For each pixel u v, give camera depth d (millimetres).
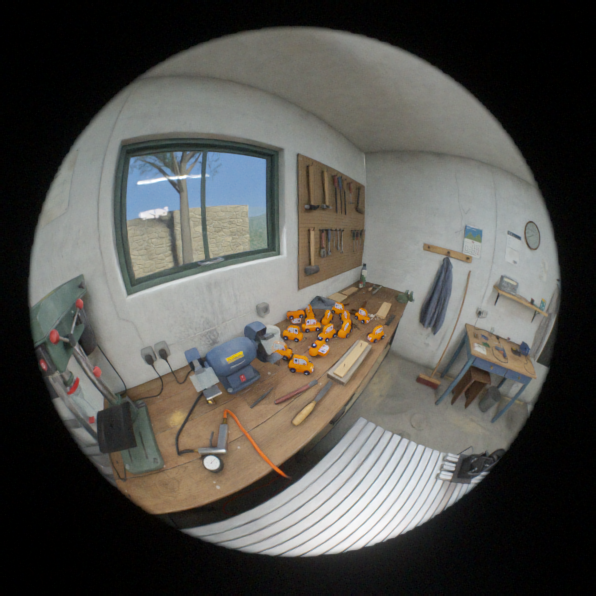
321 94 492
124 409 232
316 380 642
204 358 750
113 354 387
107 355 360
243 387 601
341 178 1139
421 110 346
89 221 220
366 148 1220
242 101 428
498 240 617
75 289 168
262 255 958
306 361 683
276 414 499
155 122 233
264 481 604
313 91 467
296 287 1147
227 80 284
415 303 1506
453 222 970
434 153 798
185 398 503
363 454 355
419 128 559
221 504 327
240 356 578
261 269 900
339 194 1174
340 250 1385
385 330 962
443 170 824
